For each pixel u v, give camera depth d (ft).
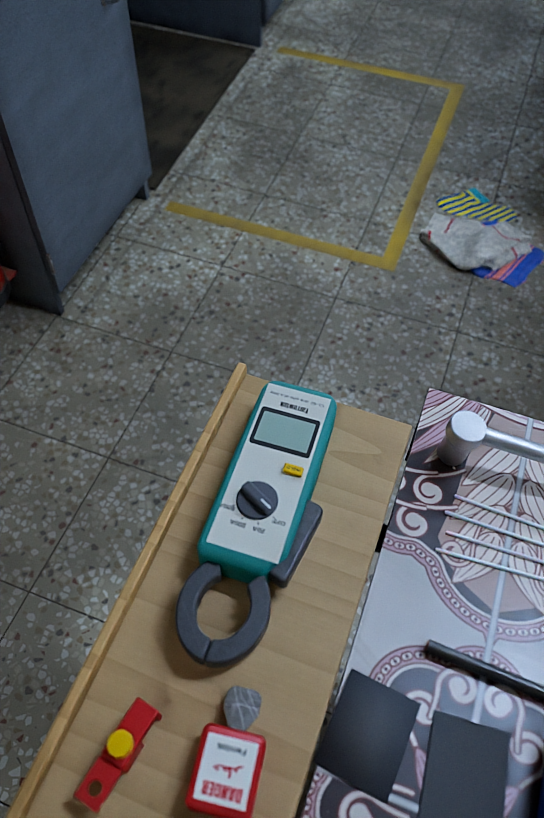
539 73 7.441
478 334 5.266
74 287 5.485
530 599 1.527
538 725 1.378
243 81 7.257
